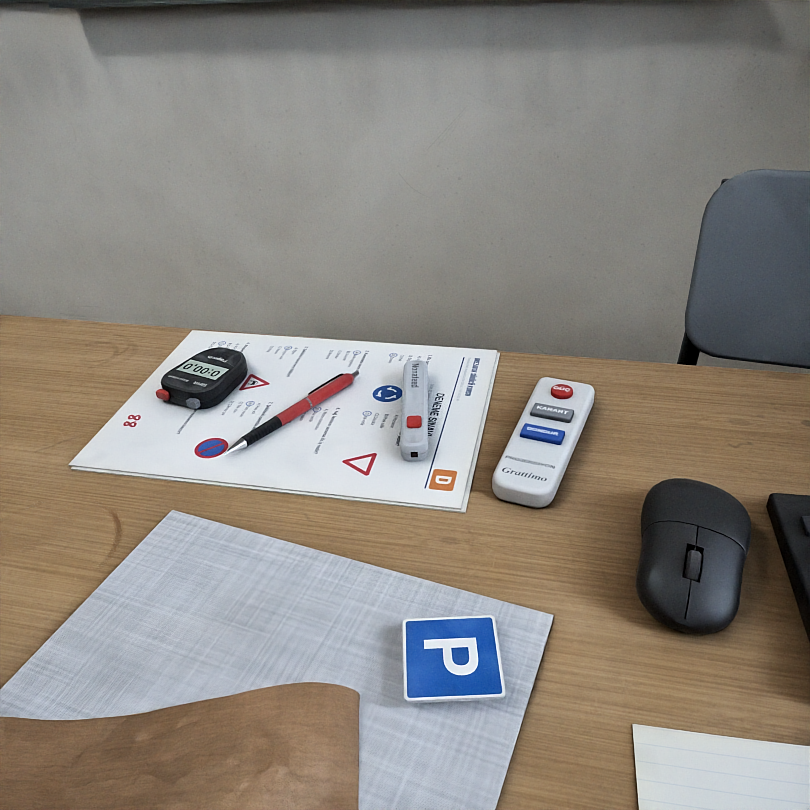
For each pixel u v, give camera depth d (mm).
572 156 1469
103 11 1522
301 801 327
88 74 1607
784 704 367
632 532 469
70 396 638
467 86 1441
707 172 1428
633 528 472
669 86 1359
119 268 1882
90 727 369
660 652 395
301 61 1487
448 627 397
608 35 1336
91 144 1701
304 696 361
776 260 787
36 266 1940
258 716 355
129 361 682
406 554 464
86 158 1725
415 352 664
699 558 400
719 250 793
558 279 1623
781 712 363
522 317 1696
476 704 371
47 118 1690
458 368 637
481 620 400
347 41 1445
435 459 536
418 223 1625
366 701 375
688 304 828
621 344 1676
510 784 341
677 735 356
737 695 372
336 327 1830
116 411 615
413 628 398
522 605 426
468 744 354
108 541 488
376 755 351
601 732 360
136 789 327
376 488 513
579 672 388
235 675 392
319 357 665
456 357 653
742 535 421
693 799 331
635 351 1678
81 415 612
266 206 1687
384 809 330
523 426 534
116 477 543
